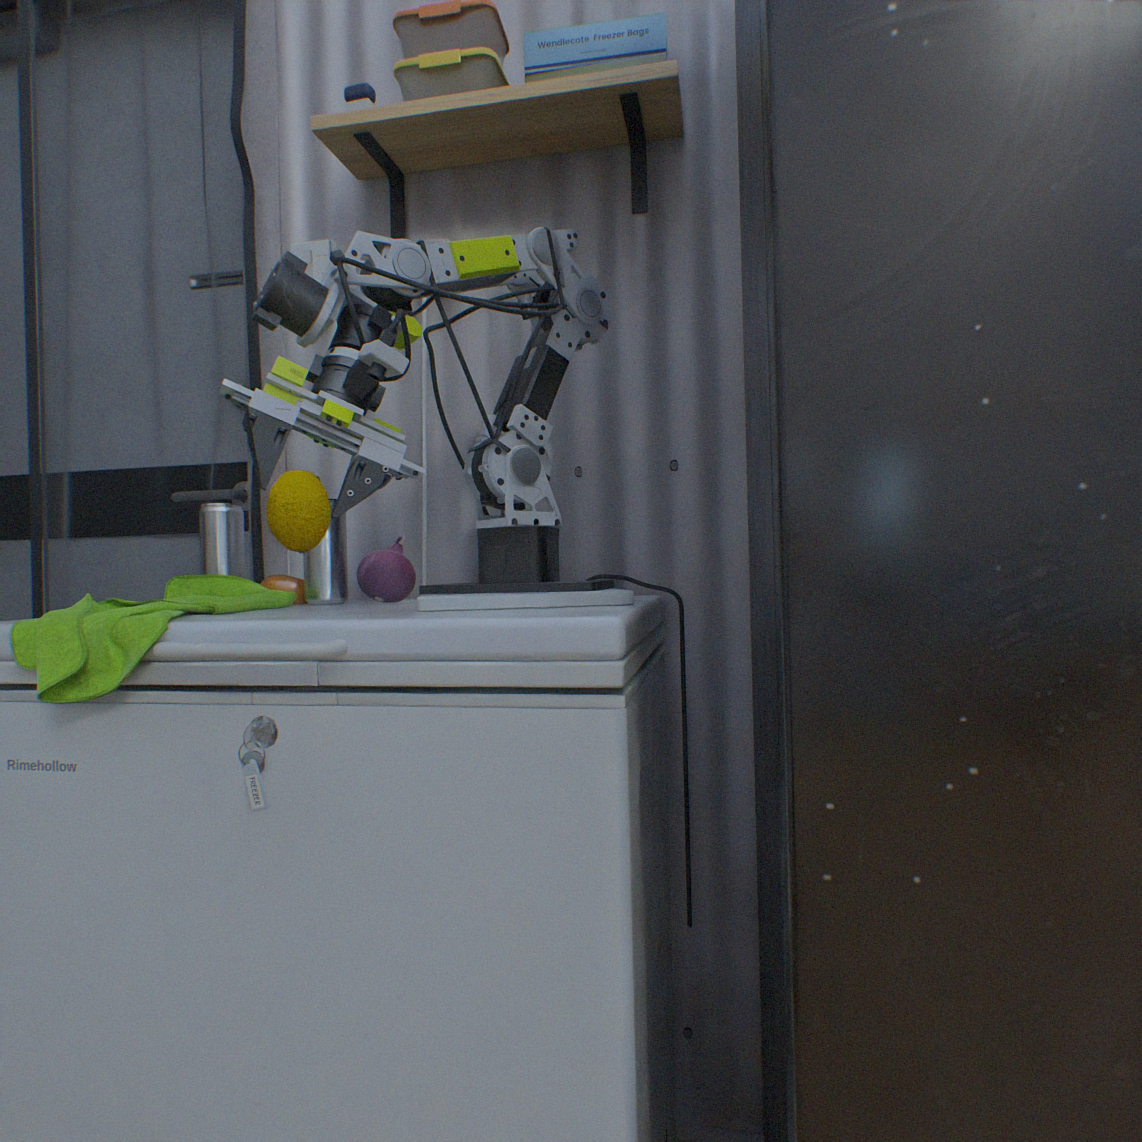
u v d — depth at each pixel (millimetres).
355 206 1285
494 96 1065
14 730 767
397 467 761
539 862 661
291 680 699
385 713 689
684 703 935
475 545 1238
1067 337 464
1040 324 467
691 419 1164
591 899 652
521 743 664
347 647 686
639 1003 691
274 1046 711
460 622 669
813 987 494
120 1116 743
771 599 603
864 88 487
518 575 871
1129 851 458
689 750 1175
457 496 1237
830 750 491
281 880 709
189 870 728
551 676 652
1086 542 462
